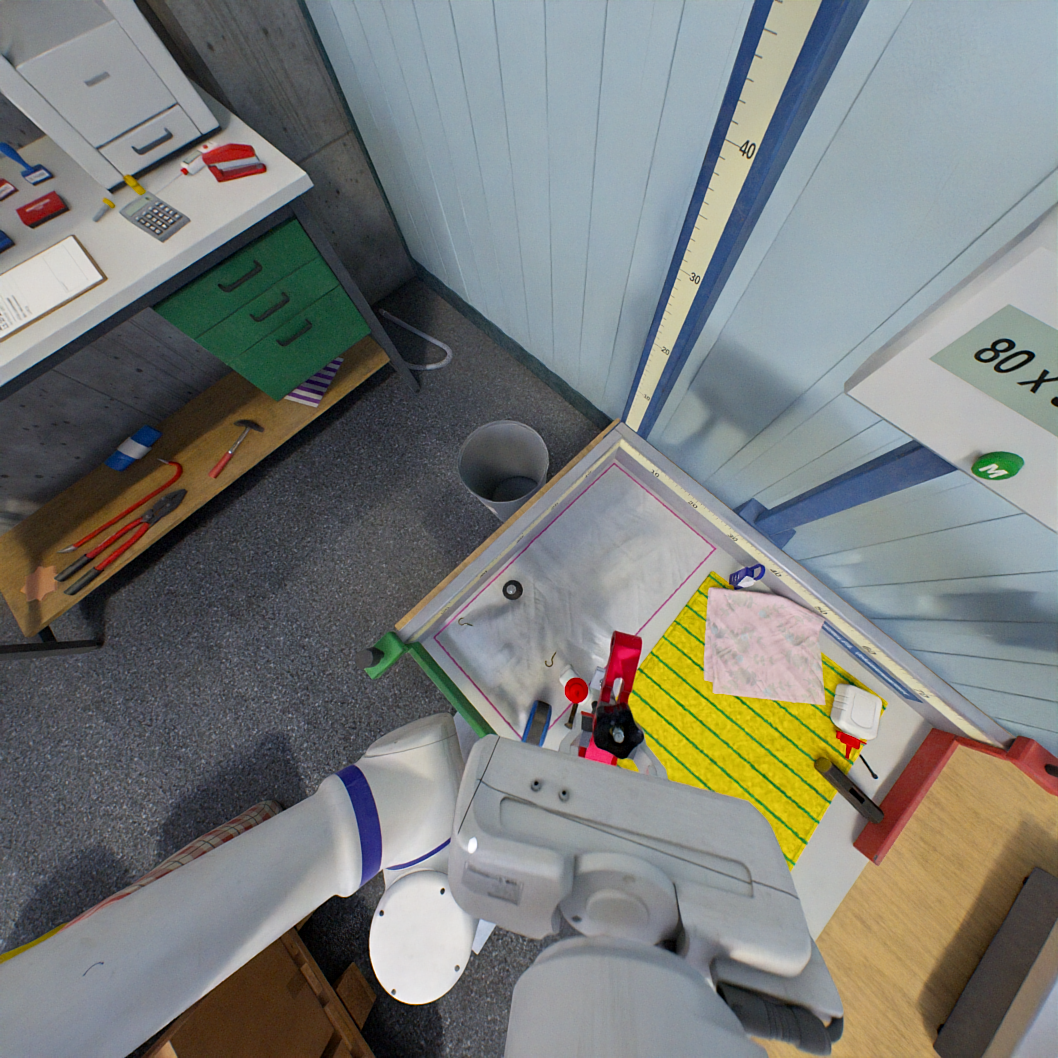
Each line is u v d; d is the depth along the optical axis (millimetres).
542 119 782
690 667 618
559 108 743
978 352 222
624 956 116
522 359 1727
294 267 1036
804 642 619
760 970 146
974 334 218
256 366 1148
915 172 467
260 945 365
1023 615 805
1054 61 355
